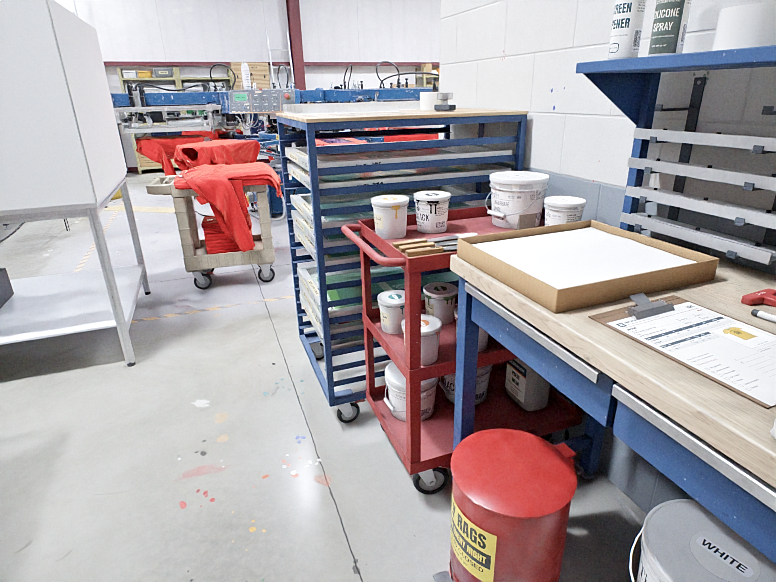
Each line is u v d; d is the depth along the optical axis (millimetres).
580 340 847
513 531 1141
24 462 1871
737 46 884
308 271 2322
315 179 1617
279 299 3317
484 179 1877
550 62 1694
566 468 1239
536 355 1029
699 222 1264
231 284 3599
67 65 2056
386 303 1666
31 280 3088
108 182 2516
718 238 1109
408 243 1499
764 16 853
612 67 1112
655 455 767
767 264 1014
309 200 2217
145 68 8697
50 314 2593
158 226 5258
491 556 1189
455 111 1876
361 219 1763
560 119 1690
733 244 1076
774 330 848
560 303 922
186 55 8853
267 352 2637
